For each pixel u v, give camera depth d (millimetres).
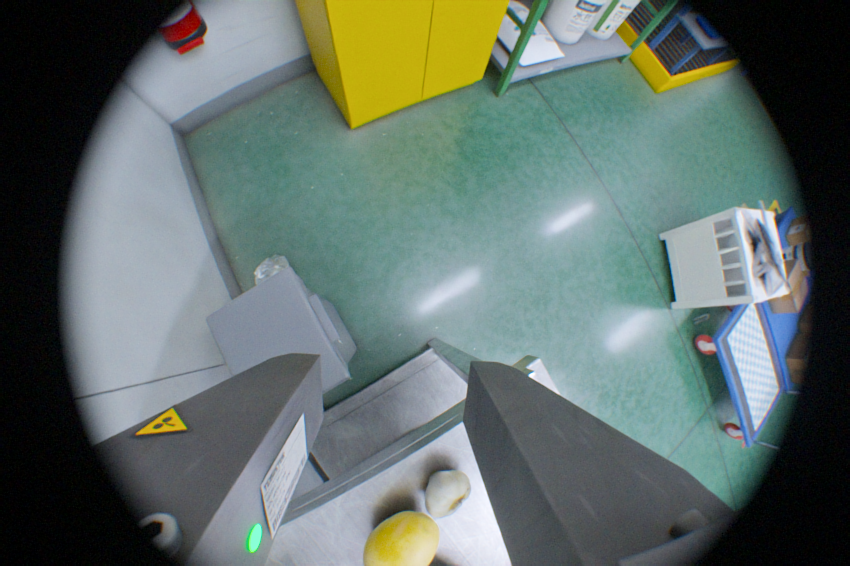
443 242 1129
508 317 1130
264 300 580
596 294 1207
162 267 594
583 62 1283
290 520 204
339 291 1045
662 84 1417
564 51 1244
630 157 1355
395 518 213
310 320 591
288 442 57
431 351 872
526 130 1263
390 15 670
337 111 1134
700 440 1218
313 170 1086
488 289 1132
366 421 816
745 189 1546
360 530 228
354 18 626
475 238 1151
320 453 781
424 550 192
